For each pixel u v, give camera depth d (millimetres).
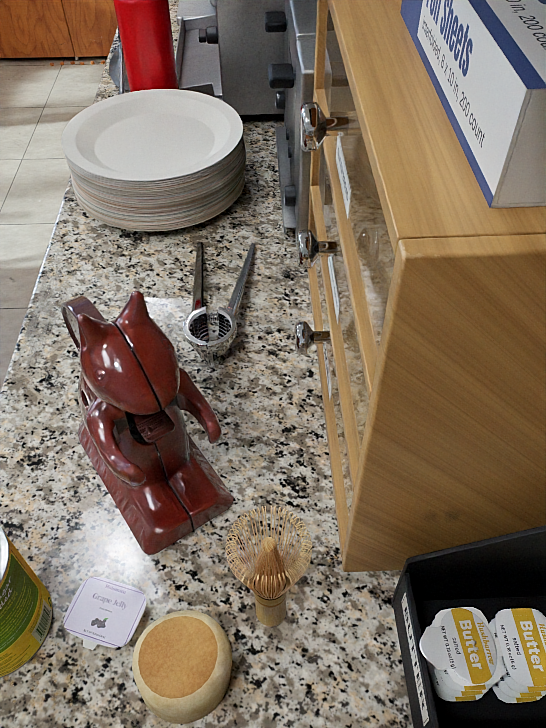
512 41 247
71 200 814
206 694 392
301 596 466
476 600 458
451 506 395
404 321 265
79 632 436
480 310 262
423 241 244
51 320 666
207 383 605
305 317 665
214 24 1122
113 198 713
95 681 430
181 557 488
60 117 2831
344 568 464
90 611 445
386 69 346
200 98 818
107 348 381
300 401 589
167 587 472
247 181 841
